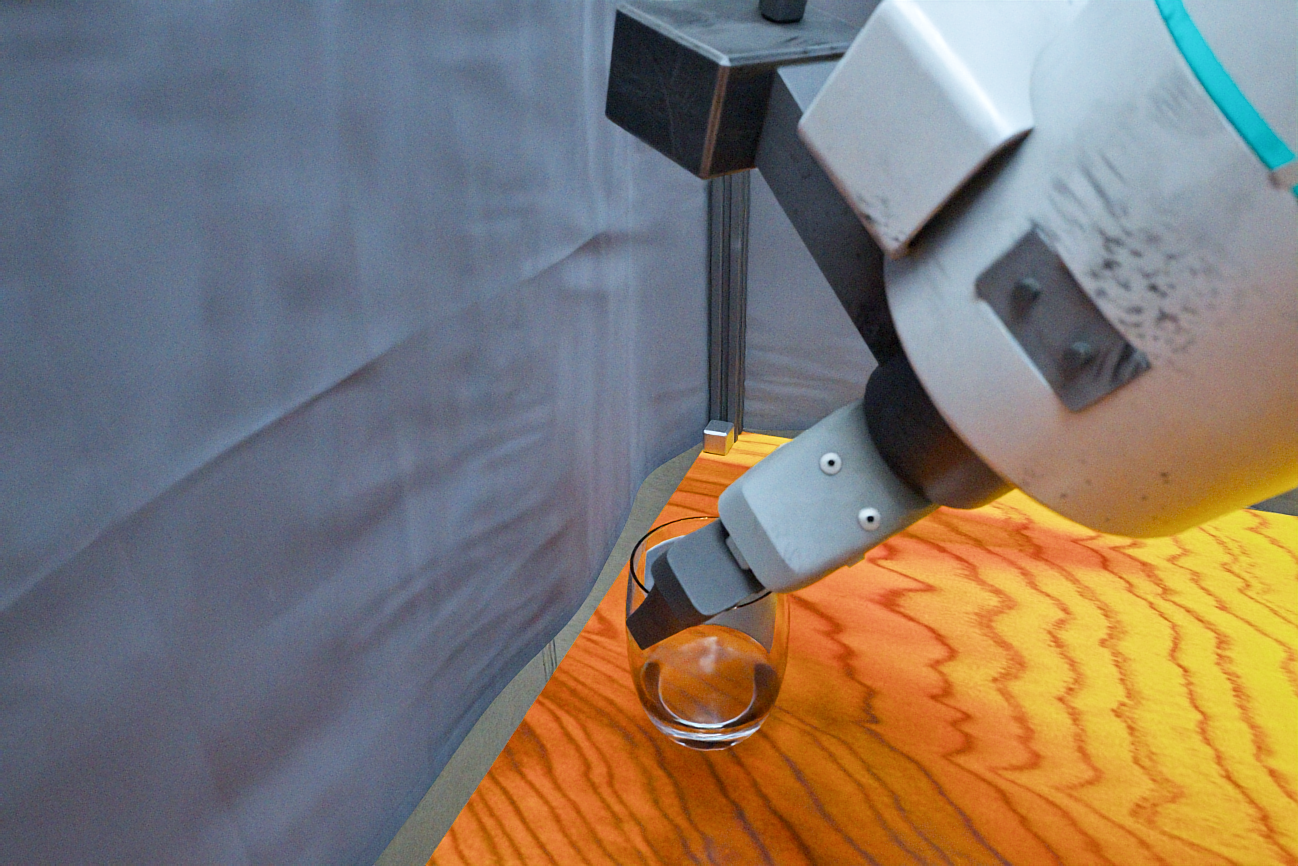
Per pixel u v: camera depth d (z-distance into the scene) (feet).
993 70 0.489
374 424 0.929
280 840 0.878
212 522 0.734
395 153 0.898
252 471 0.771
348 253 0.851
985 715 1.246
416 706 1.094
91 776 0.633
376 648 0.992
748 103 0.711
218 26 0.668
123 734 0.661
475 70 0.986
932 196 0.510
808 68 0.727
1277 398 0.426
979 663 1.340
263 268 0.748
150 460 0.664
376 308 0.905
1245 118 0.374
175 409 0.682
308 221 0.791
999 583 1.515
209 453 0.721
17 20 0.528
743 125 0.723
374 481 0.943
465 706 1.219
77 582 0.609
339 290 0.845
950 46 0.483
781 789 1.141
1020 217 0.479
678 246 1.729
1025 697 1.275
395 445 0.972
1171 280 0.419
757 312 1.914
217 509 0.738
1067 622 1.420
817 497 0.705
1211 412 0.447
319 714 0.913
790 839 1.074
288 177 0.760
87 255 0.592
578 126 1.229
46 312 0.567
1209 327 0.418
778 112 0.722
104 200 0.599
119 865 0.666
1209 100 0.385
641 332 1.695
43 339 0.566
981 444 0.541
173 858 0.726
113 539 0.637
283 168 0.753
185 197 0.663
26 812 0.582
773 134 0.734
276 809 0.866
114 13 0.588
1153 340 0.438
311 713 0.900
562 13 1.134
